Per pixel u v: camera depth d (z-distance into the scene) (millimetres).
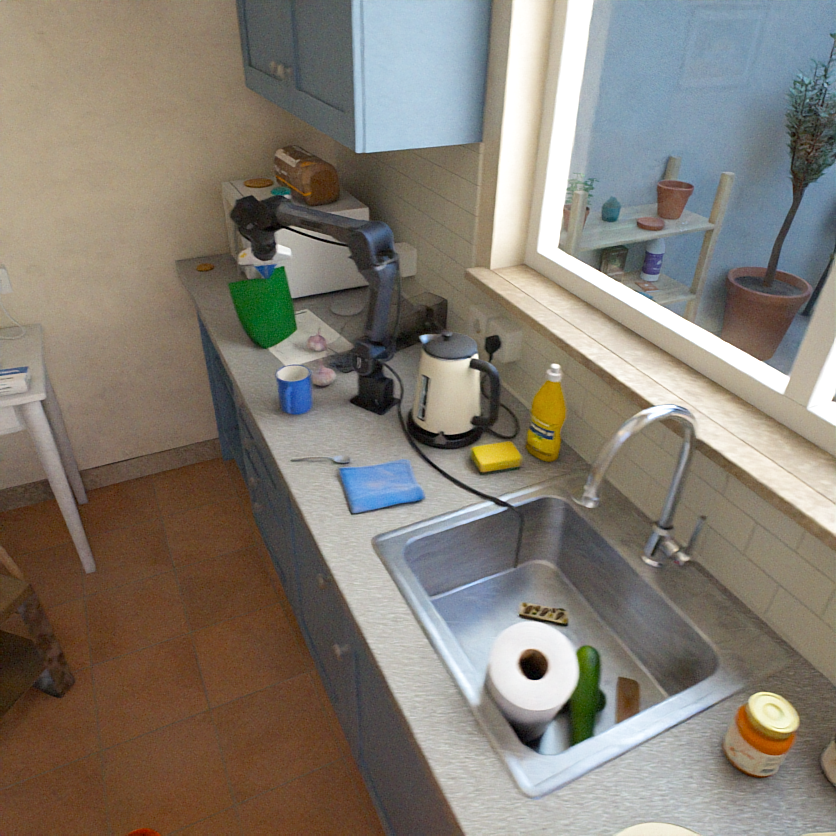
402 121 1473
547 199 1593
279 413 1603
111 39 1995
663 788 889
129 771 1795
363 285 2200
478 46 1459
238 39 2141
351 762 1829
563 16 1384
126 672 2043
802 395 1093
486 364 1402
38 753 1829
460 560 1351
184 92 2152
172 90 2134
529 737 1076
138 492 2728
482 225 1675
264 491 2029
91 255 2285
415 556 1285
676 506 1149
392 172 2058
